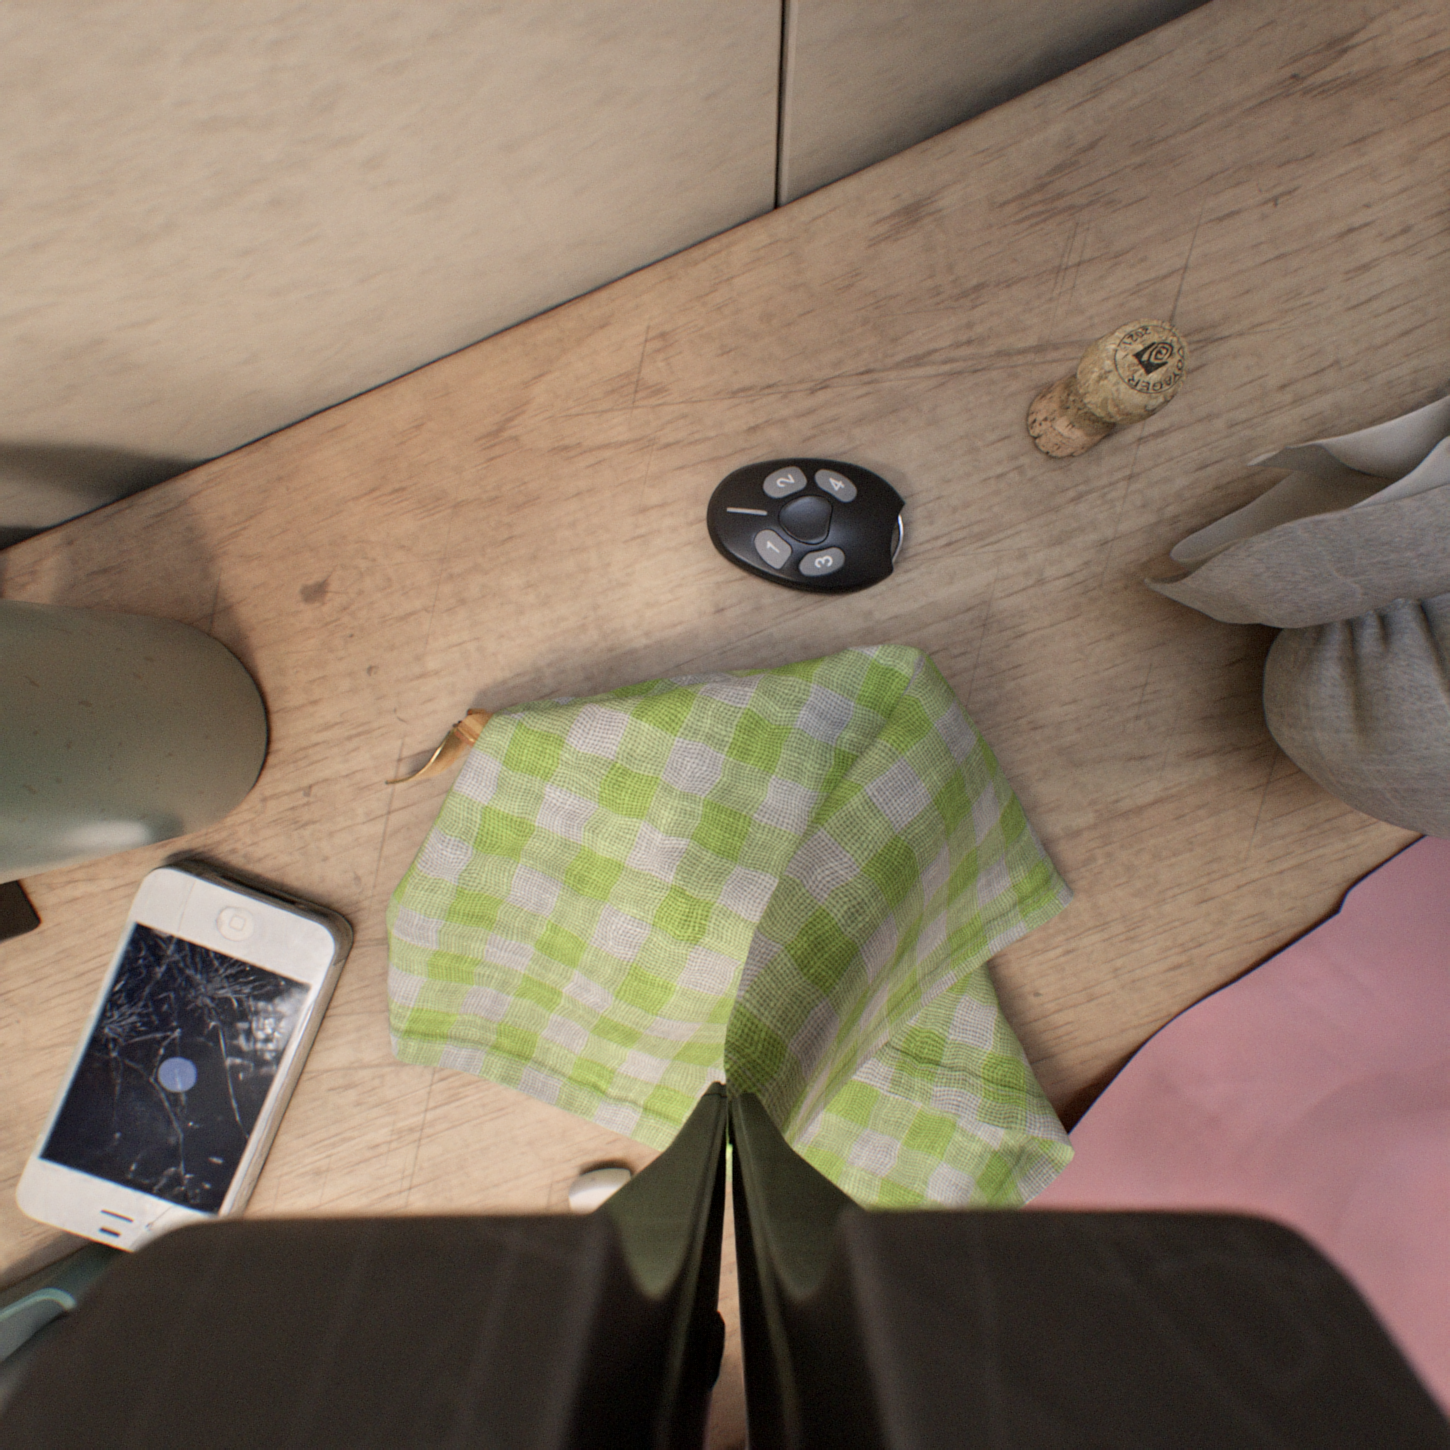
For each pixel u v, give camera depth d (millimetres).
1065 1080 222
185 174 139
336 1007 226
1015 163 205
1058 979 220
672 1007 195
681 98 166
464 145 156
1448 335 205
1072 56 208
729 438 211
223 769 202
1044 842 217
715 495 204
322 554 217
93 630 176
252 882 221
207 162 139
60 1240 233
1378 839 214
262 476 216
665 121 171
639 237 206
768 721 181
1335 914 216
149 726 176
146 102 126
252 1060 218
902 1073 196
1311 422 207
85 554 218
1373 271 204
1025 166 205
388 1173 229
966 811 176
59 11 110
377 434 214
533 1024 220
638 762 183
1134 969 219
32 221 137
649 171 183
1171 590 171
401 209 165
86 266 149
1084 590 212
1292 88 202
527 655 217
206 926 215
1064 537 211
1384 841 214
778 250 208
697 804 185
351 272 176
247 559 217
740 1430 232
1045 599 212
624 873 190
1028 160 204
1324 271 204
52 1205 221
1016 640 213
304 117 137
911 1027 197
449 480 214
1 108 119
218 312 173
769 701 181
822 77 177
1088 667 213
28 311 154
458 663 218
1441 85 201
